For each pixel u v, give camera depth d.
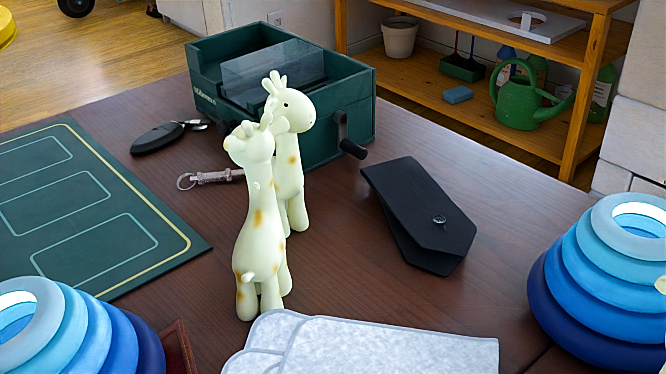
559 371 0.414
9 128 2.269
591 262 0.409
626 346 0.396
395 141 0.673
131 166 0.648
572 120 1.735
